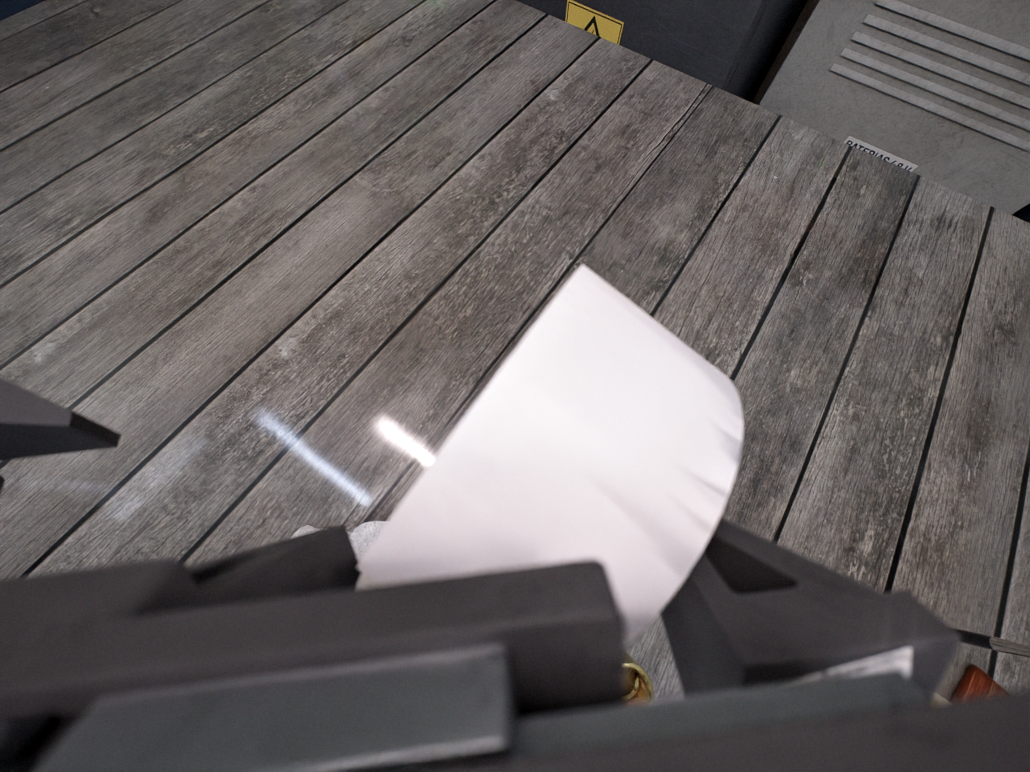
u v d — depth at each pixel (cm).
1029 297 45.5
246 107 52.4
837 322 43.2
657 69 58.9
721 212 48.6
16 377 37.4
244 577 6.0
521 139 52.1
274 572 6.7
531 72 57.5
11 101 51.2
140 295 41.2
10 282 41.2
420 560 7.1
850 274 45.7
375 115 52.8
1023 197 73.1
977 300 45.0
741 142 53.5
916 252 47.4
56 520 32.9
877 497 36.2
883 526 35.2
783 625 5.8
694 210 48.6
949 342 42.8
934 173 77.8
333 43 58.3
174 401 37.1
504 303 42.5
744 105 56.5
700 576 6.8
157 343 39.2
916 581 33.6
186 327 40.0
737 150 52.9
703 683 6.9
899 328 43.2
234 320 40.5
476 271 43.9
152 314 40.4
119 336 39.3
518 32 61.0
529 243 45.7
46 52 55.1
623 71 58.4
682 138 53.4
